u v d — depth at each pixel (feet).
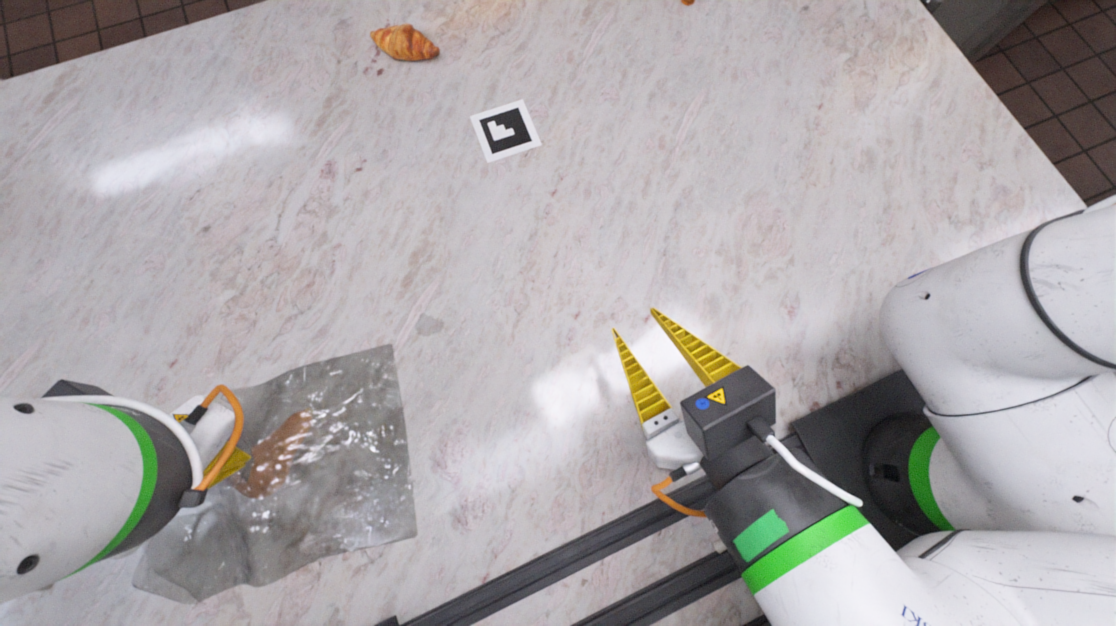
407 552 1.907
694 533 1.932
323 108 2.479
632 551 1.913
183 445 1.011
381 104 2.488
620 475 1.991
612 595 1.869
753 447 1.196
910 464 1.689
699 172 2.389
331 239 2.277
